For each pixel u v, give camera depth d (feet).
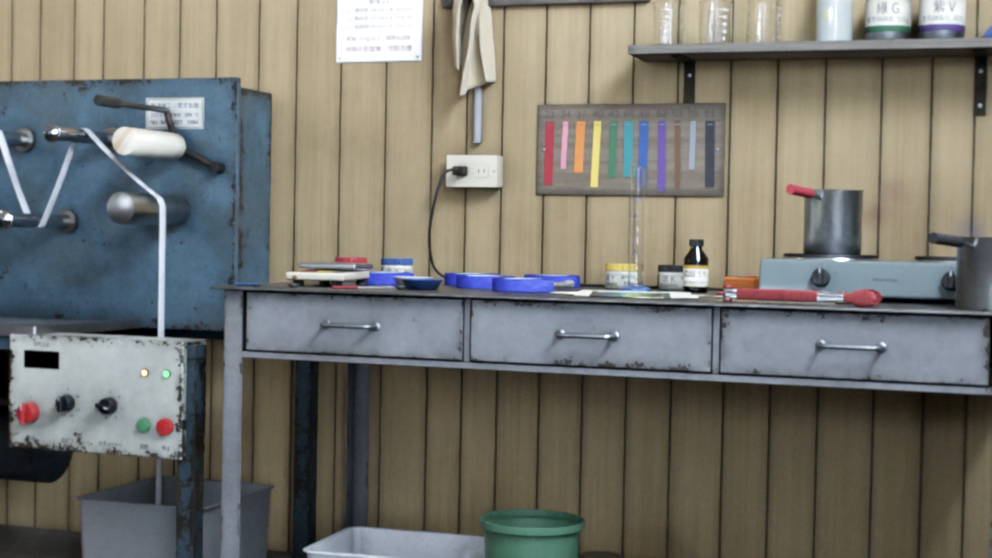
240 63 12.152
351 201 11.861
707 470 10.991
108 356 10.260
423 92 11.647
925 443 10.491
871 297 8.482
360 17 11.796
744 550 10.915
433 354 9.355
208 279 11.505
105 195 11.784
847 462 10.666
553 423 11.362
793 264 9.419
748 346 8.723
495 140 11.466
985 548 10.376
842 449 10.675
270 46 12.062
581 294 9.431
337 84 11.880
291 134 12.018
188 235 11.553
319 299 9.599
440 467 11.665
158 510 10.745
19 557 11.557
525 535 9.380
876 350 8.384
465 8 11.373
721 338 8.773
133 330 12.220
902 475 10.546
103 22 12.564
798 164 10.734
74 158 11.869
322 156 11.934
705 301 8.921
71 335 10.460
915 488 10.519
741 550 10.922
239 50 12.153
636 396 11.151
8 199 12.076
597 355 9.016
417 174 11.677
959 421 10.415
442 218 11.617
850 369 8.539
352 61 11.827
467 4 11.368
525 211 11.400
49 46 12.732
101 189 11.795
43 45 12.751
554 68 11.303
